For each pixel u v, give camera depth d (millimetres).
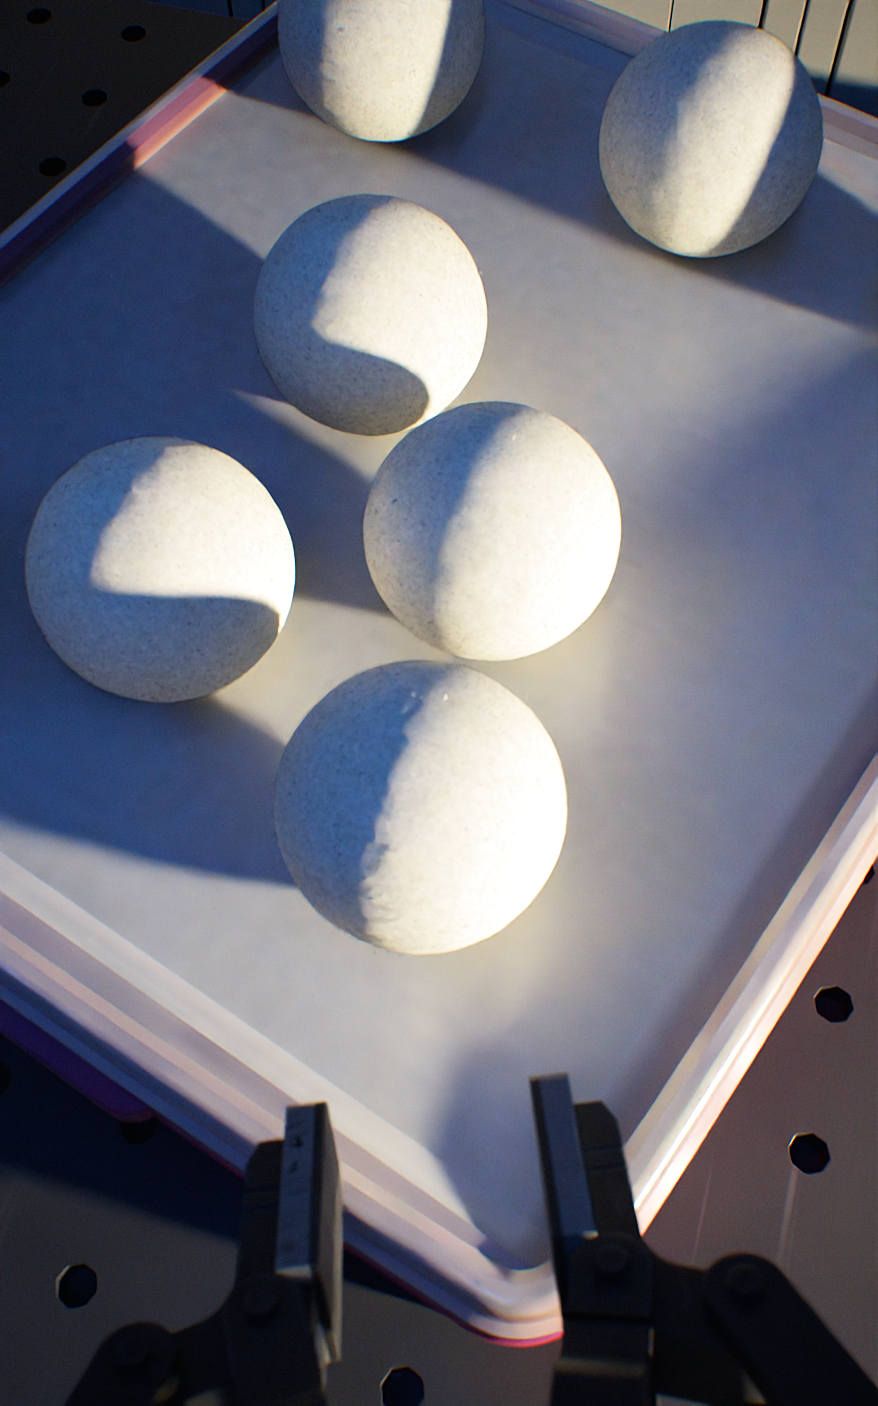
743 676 410
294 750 335
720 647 416
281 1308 211
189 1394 206
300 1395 193
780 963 353
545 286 488
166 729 402
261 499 373
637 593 428
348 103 477
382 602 428
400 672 336
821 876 364
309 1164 236
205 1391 206
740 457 451
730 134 430
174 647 359
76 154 684
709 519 440
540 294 486
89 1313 435
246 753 399
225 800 390
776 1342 197
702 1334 205
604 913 373
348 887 323
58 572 357
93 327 476
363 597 429
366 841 317
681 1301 210
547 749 337
